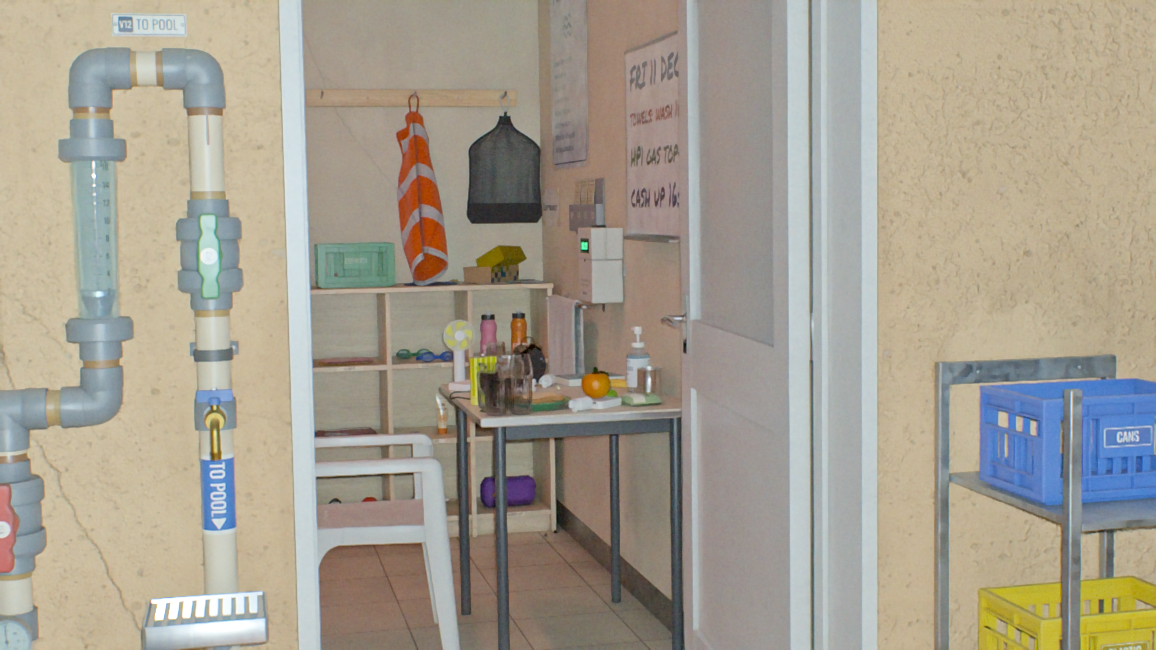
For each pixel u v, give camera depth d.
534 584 4.988
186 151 2.229
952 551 2.582
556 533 5.760
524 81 6.001
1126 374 2.640
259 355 2.276
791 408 2.736
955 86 2.521
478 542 5.627
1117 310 2.626
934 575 2.567
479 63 5.952
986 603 2.457
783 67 2.714
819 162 2.639
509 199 5.968
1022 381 2.591
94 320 2.083
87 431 2.224
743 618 3.173
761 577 3.017
